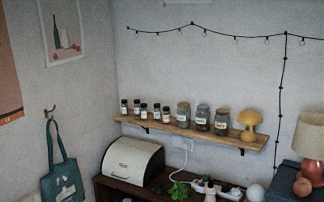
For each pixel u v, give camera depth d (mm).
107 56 2117
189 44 1873
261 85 1733
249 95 1785
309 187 1433
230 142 1741
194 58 1885
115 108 2268
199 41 1836
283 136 1759
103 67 2101
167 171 2152
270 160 1842
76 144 2002
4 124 1563
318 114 1545
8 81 1549
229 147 1952
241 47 1724
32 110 1696
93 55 2009
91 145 2118
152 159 2018
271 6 1584
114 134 2303
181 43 1898
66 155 1895
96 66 2045
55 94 1806
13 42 1548
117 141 2204
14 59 1565
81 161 2062
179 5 1829
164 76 2030
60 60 1790
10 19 1517
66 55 1820
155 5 1907
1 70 1513
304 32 1546
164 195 1916
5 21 1491
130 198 2281
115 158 2096
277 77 1677
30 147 1720
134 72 2141
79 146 2027
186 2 1796
